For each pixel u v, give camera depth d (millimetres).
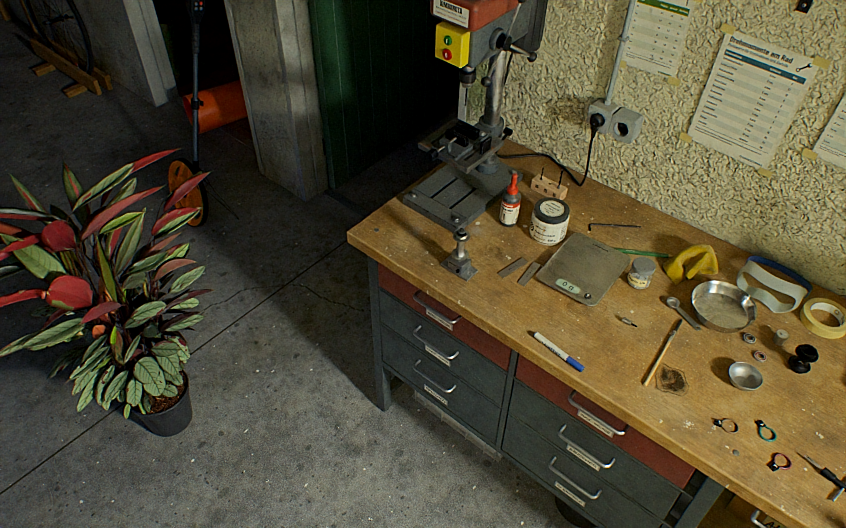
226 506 2223
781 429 1429
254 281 2923
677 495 1566
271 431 2416
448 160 1759
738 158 1680
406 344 2053
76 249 1952
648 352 1564
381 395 2396
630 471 1637
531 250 1794
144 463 2325
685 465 1487
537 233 1792
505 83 2046
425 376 2007
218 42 4380
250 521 2189
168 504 2225
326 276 2950
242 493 2255
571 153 2029
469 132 1790
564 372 1526
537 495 2264
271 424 2436
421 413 2475
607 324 1620
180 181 3111
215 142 3625
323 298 2860
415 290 1841
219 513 2207
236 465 2324
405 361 2121
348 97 3097
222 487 2269
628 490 1688
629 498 1704
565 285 1682
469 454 2364
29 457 2335
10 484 2266
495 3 1496
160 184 3372
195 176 1972
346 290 2894
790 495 1327
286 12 2643
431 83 3562
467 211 1859
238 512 2210
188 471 2307
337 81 2989
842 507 1312
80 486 2264
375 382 2566
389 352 2162
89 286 1809
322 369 2605
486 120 1866
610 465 1639
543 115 2020
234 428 2423
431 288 1704
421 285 1729
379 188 3380
